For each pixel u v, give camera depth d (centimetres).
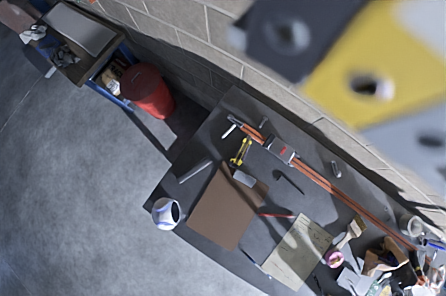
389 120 11.8
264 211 63.7
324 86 13.9
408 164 14.0
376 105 11.6
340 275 56.7
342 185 65.3
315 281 57.5
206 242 61.5
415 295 54.8
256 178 66.0
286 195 64.8
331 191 64.2
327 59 12.2
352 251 60.0
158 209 53.0
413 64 7.4
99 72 155.2
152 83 113.1
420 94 8.4
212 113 70.9
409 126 10.8
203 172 66.5
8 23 154.7
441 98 7.9
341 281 56.2
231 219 62.9
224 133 68.4
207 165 67.0
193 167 63.8
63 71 94.1
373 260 54.8
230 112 71.0
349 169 66.5
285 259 59.9
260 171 66.5
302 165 66.0
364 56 9.2
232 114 70.8
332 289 57.1
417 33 6.1
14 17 156.4
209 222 62.6
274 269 59.2
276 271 59.1
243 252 60.7
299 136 69.1
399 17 6.2
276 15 10.7
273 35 12.7
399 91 9.3
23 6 157.4
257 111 71.1
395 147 13.6
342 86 12.5
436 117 8.6
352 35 8.6
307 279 58.3
